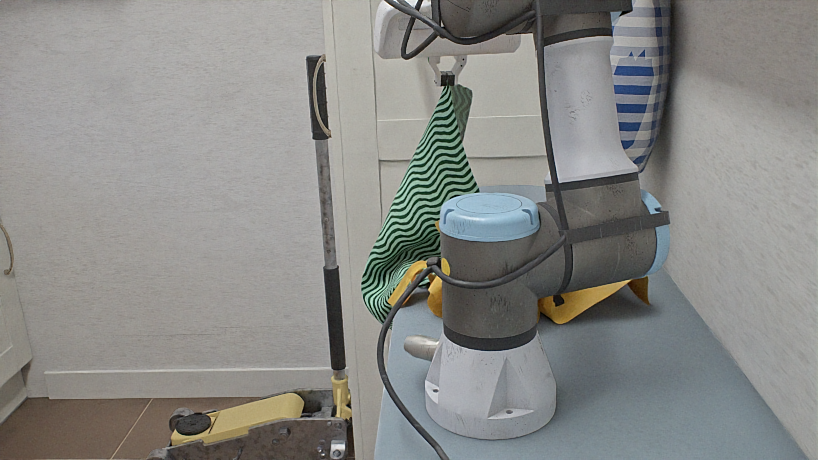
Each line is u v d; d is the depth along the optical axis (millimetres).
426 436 658
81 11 2094
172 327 2404
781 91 691
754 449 657
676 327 884
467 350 685
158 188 2254
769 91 716
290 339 2401
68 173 2250
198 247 2311
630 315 920
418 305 972
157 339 2421
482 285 651
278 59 2114
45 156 2236
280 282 2337
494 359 678
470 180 1060
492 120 1539
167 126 2191
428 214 1067
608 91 704
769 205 722
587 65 695
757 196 750
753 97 754
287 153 2202
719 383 763
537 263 654
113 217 2290
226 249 2309
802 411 664
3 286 2305
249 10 2074
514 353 681
